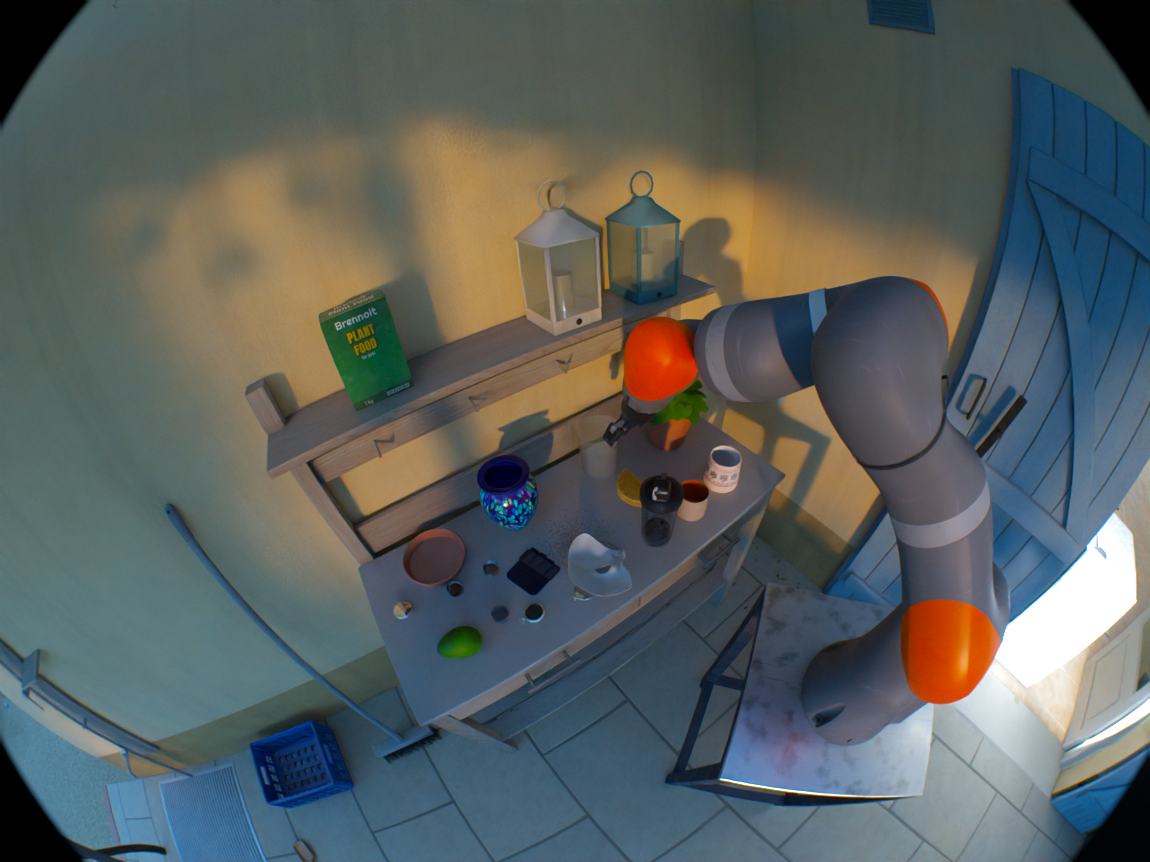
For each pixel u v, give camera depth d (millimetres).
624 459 1187
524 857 874
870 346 268
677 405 1060
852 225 913
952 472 272
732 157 1006
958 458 270
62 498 344
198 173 359
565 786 1106
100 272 298
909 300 270
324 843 787
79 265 253
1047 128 225
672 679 1413
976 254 620
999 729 753
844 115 730
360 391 656
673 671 1439
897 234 804
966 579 281
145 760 621
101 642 465
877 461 307
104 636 474
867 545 1258
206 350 524
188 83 242
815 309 397
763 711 606
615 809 1022
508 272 841
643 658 1498
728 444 1201
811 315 400
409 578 913
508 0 465
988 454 744
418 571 923
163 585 609
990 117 372
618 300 950
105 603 474
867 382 274
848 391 291
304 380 686
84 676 396
